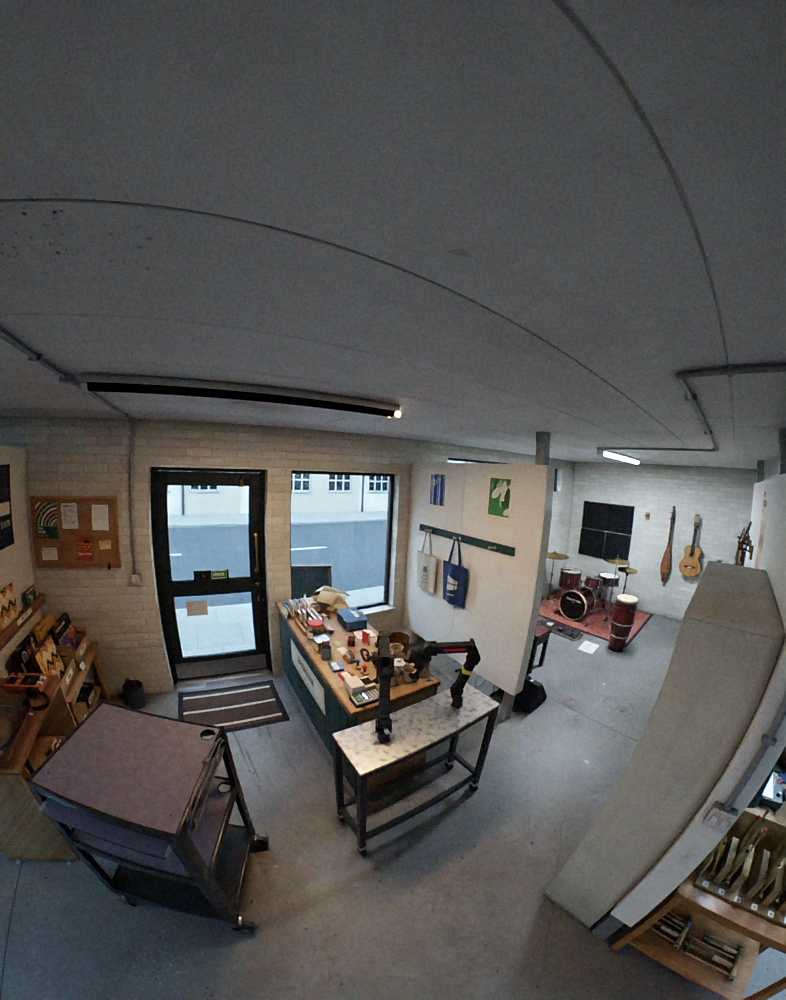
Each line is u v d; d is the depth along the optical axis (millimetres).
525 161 225
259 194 289
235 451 2643
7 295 326
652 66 77
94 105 104
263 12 75
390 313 650
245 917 664
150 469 2328
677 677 693
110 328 596
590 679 2840
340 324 713
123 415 1821
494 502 2637
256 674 2922
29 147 106
